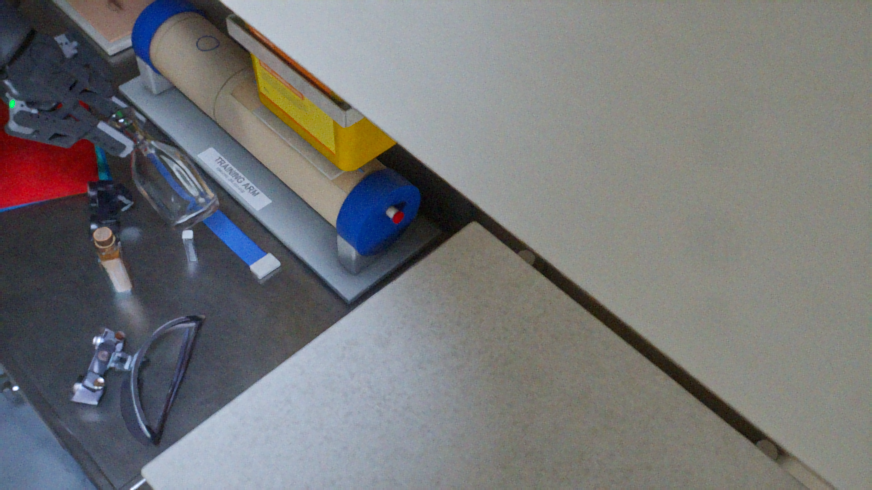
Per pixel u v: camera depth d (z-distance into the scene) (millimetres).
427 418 804
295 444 780
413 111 318
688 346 276
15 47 737
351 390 816
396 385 823
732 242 237
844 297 220
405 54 302
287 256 1019
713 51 208
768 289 237
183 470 758
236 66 1032
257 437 782
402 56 304
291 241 1014
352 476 765
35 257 993
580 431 808
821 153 202
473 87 284
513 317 880
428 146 323
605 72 237
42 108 775
